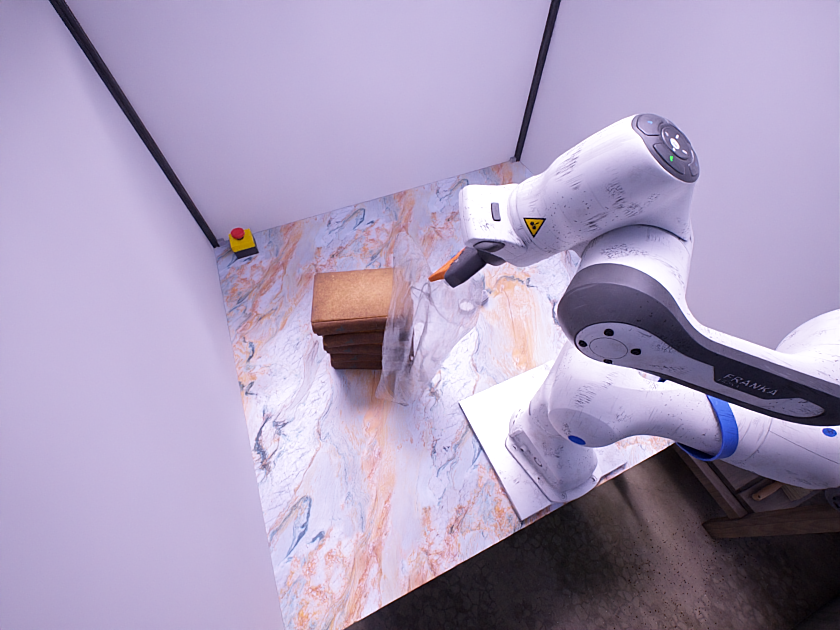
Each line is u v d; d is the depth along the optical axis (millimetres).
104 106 730
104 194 594
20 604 254
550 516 1423
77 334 410
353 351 839
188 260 890
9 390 305
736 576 1315
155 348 572
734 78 738
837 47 599
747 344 294
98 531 340
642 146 275
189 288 824
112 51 757
